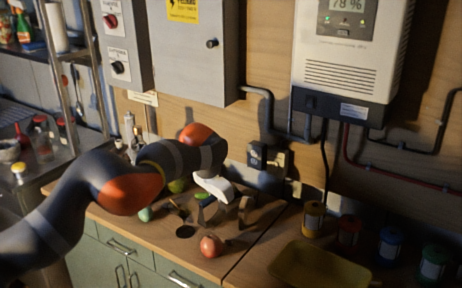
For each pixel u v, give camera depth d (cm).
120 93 205.2
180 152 122.8
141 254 161.0
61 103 192.6
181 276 151.1
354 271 132.0
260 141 167.2
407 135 131.9
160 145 120.2
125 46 172.7
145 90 180.0
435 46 116.6
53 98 255.3
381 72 115.7
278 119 157.6
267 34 145.2
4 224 209.6
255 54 151.4
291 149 160.1
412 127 129.9
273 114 158.0
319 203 150.0
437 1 111.8
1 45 205.7
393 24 108.7
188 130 135.9
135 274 170.8
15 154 198.0
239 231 156.2
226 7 140.4
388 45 111.6
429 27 115.5
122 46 173.7
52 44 179.8
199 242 151.0
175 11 150.1
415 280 133.8
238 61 156.1
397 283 132.7
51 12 183.0
